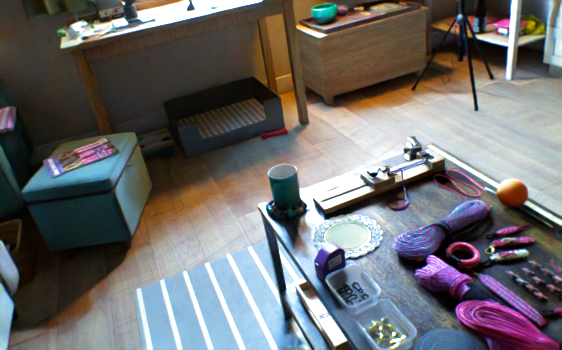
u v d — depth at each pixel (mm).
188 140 2642
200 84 3105
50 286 1887
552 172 2024
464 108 2688
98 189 1827
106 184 1819
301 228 1219
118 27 2315
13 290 1642
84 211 1879
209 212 2170
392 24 2958
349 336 904
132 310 1697
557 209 1811
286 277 1714
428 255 1061
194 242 1991
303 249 1146
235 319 1578
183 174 2529
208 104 3100
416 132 2528
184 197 2321
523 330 801
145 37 2311
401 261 1058
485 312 832
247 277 1747
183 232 2067
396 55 3063
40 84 2749
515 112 2550
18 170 2334
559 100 2591
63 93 2815
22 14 2574
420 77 2949
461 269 1008
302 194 1357
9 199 2126
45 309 1773
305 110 2798
